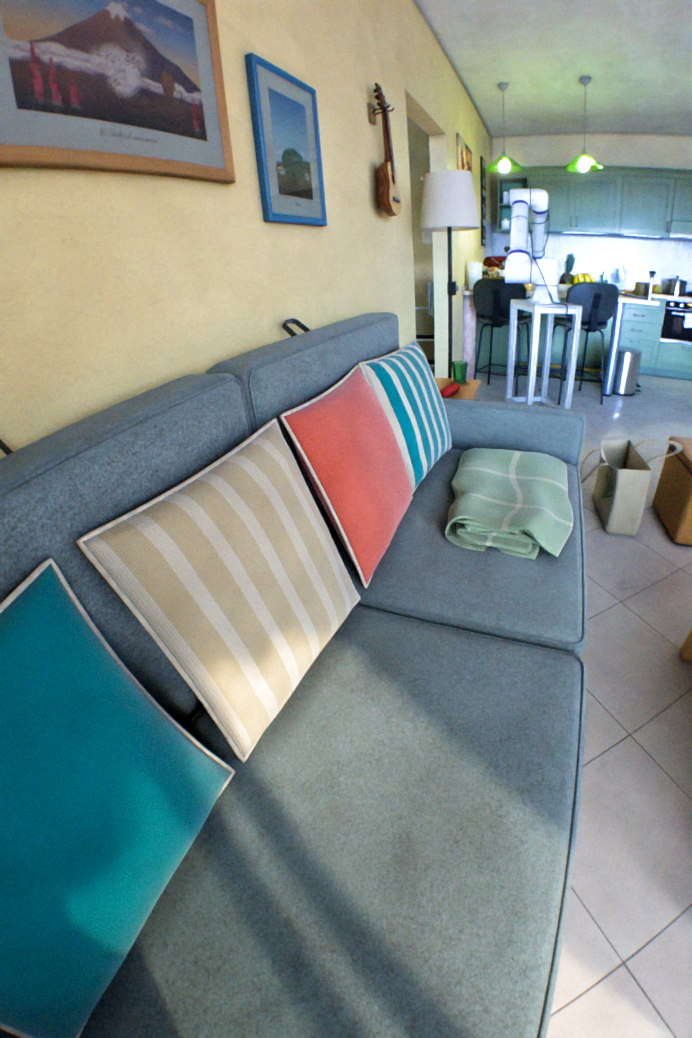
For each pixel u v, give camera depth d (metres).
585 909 0.683
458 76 2.471
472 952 0.399
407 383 1.295
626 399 3.454
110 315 0.688
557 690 0.724
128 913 0.381
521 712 0.693
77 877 0.344
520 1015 0.334
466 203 1.681
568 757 0.611
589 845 0.794
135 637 0.624
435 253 2.858
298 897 0.478
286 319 1.199
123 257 0.679
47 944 0.295
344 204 1.368
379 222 1.663
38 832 0.327
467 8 1.606
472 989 0.364
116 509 0.557
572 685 0.729
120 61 0.520
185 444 0.665
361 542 0.975
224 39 0.708
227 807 0.587
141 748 0.459
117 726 0.439
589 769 0.951
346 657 0.833
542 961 0.382
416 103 1.845
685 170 3.113
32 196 0.499
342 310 1.506
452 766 0.626
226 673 0.602
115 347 0.714
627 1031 0.479
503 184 4.157
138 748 0.455
